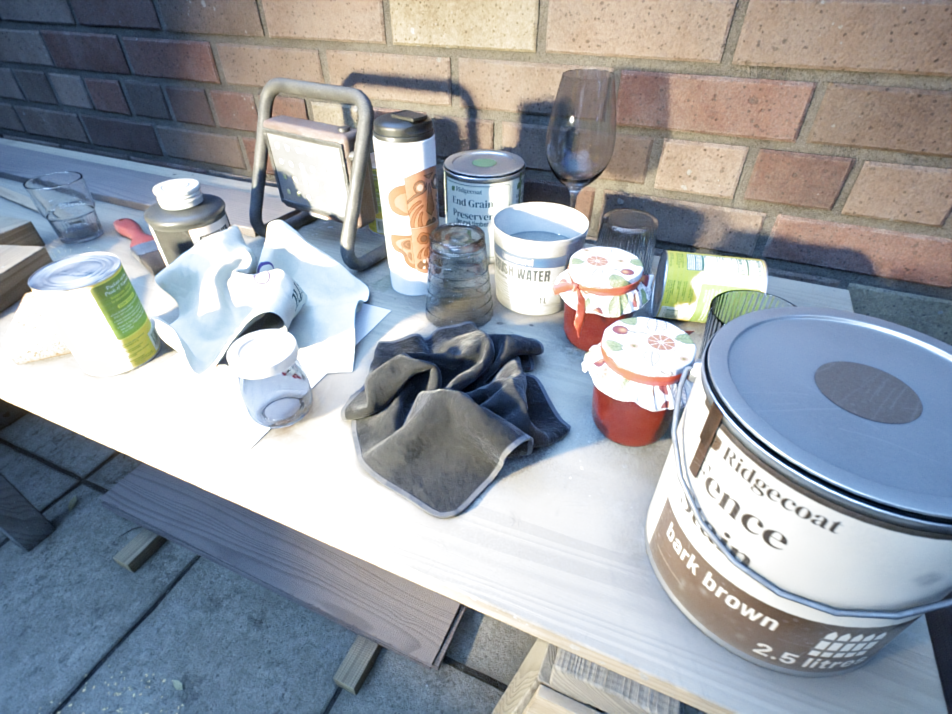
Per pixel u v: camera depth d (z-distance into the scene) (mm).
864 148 579
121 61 949
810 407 253
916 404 253
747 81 584
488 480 411
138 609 1087
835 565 236
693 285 539
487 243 679
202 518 1172
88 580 1138
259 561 1088
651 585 347
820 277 675
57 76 1045
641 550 367
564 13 619
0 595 1113
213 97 913
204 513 1182
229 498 421
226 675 988
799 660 291
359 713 935
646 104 638
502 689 969
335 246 745
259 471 425
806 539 237
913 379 268
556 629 325
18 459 1411
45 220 826
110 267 492
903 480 218
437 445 421
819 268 672
